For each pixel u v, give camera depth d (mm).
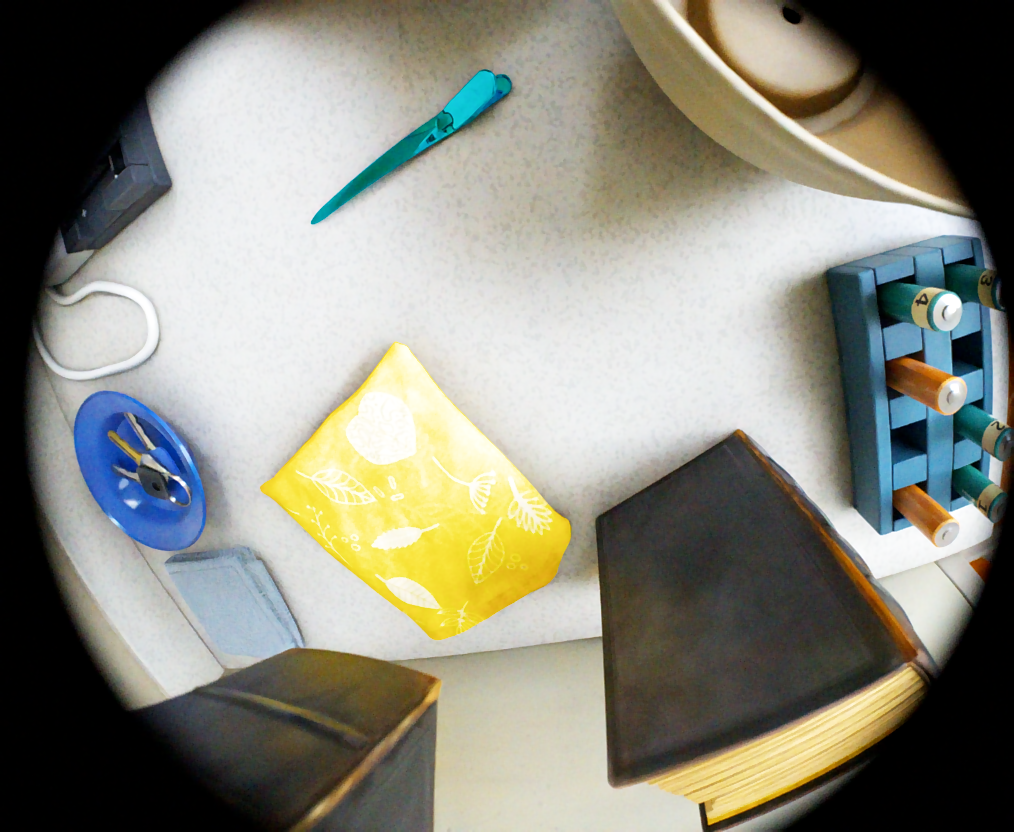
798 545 127
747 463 176
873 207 159
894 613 91
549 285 188
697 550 156
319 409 224
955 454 164
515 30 154
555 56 156
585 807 168
